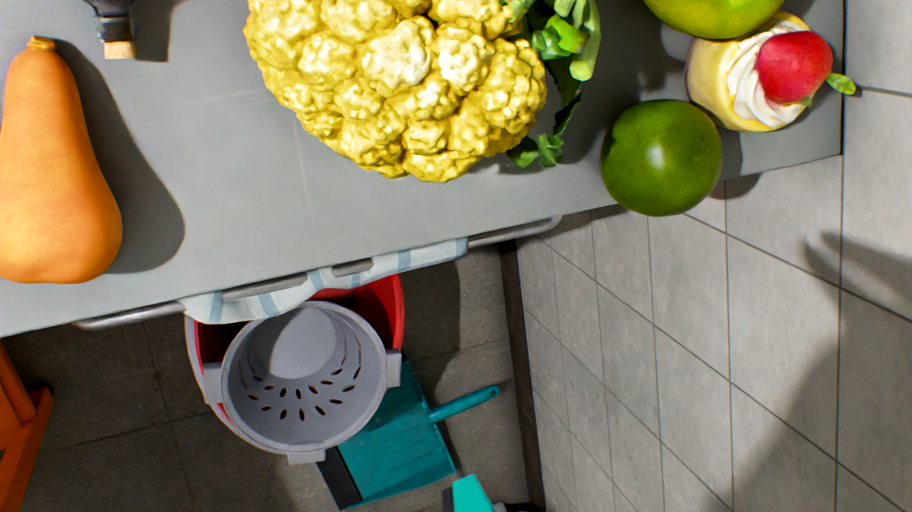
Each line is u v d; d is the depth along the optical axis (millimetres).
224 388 1135
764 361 766
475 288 1517
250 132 490
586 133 549
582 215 1102
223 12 467
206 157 487
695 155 492
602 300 1099
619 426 1137
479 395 1515
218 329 1322
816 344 687
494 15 363
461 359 1550
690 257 854
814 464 726
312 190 510
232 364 1146
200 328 1136
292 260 519
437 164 402
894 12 537
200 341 1140
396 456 1566
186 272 503
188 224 495
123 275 493
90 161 436
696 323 872
